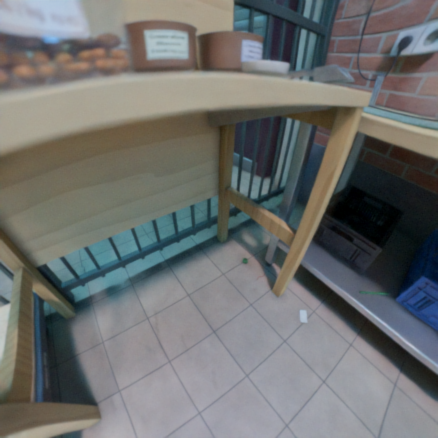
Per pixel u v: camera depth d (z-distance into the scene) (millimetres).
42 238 543
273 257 902
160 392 546
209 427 471
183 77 130
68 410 368
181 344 676
